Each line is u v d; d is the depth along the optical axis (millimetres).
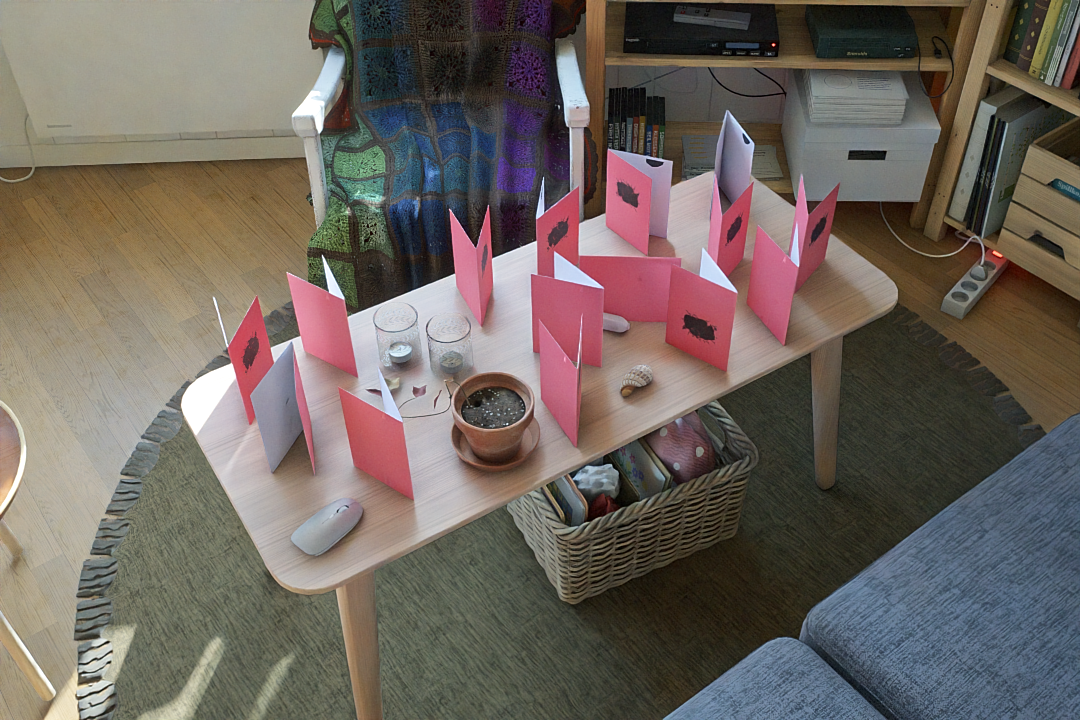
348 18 2611
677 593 2126
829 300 1971
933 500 2276
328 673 2017
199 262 2878
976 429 2412
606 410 1789
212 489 2330
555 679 2001
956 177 2751
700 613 2094
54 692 1984
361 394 1825
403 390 1830
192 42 2861
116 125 3019
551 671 2012
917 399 2479
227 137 3169
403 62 2571
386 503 1661
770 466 2348
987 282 2706
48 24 2814
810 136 2692
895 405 2467
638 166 2021
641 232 2049
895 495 2287
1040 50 2454
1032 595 1610
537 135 2540
